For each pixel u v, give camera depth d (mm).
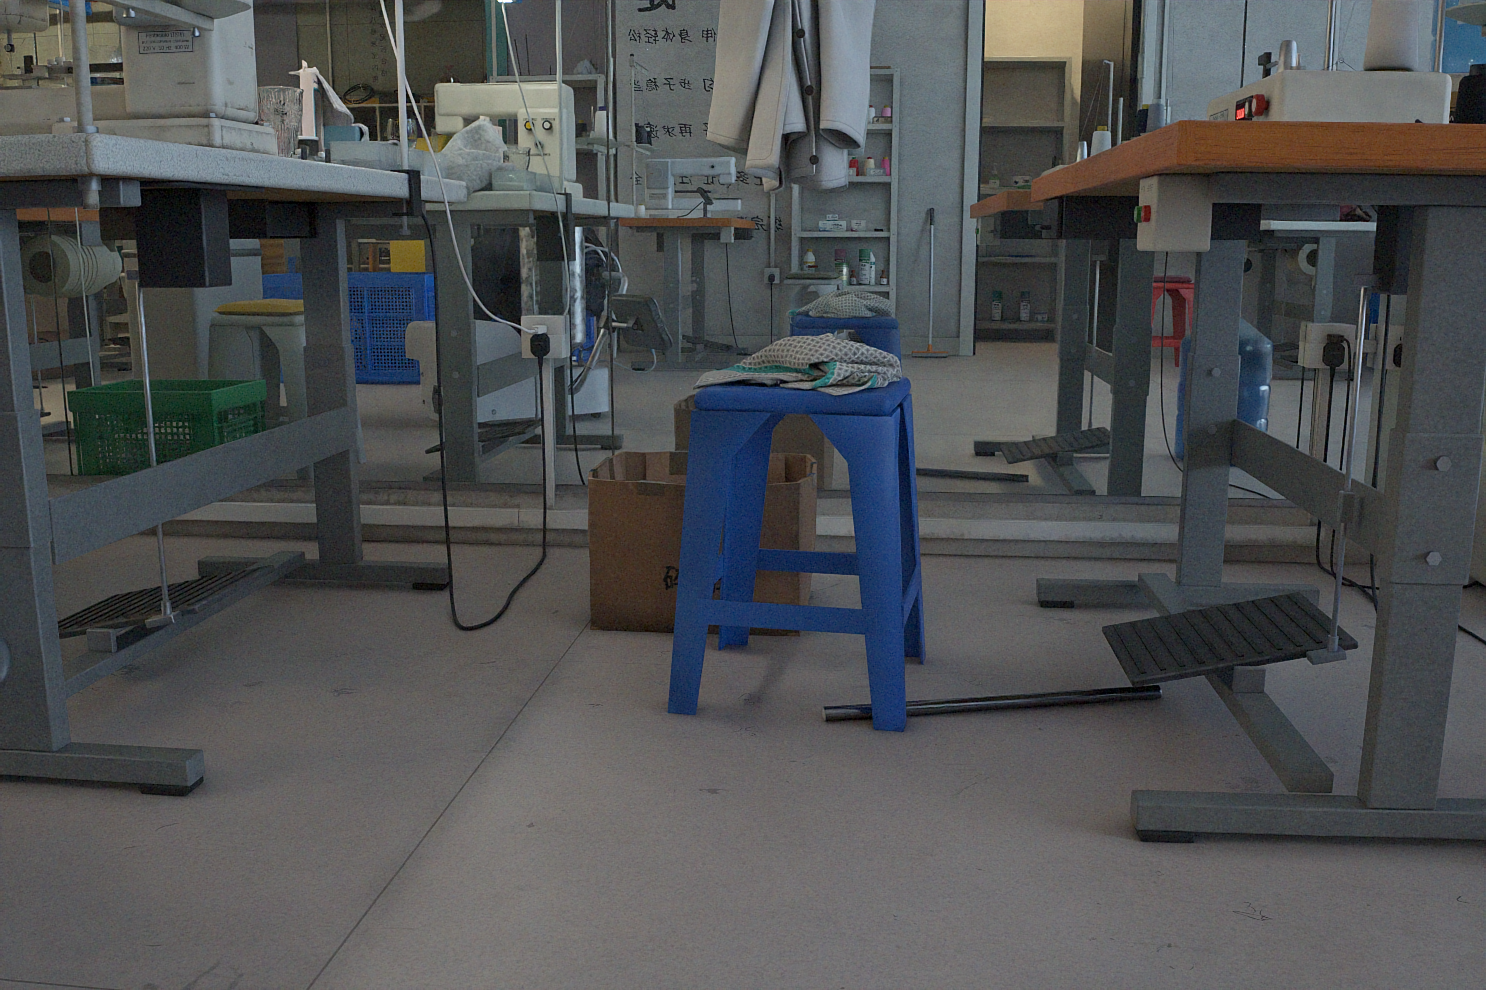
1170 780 1581
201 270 1683
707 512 1766
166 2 1499
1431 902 1276
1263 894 1298
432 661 2029
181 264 1684
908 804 1517
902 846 1411
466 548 2776
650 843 1417
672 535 2136
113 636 1833
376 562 2469
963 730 1748
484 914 1263
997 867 1362
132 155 1331
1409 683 1358
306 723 1763
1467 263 1270
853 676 1966
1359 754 1656
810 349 1785
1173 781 1578
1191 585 2305
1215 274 2197
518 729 1748
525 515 2781
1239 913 1262
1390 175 1260
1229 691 1693
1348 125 1153
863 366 1762
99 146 1274
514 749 1679
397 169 2126
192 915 1251
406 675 1963
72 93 1707
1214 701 1854
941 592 2436
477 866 1362
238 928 1229
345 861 1369
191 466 1831
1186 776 1593
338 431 2340
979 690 1904
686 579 1784
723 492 1757
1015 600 2382
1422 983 1133
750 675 1970
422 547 2784
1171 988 1134
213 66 1663
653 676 1965
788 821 1473
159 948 1190
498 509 2787
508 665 2012
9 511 1475
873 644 1737
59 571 2567
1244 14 2476
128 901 1275
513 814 1487
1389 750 1375
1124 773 1603
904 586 2030
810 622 1750
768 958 1188
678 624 1794
